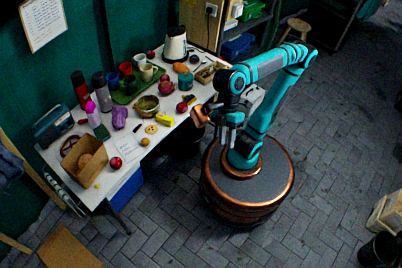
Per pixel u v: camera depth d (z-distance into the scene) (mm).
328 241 2076
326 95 2742
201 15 1369
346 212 2208
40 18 724
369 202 2294
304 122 2507
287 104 2570
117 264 1729
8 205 1301
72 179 1111
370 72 3180
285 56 933
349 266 2025
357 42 3505
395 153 2602
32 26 716
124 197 1820
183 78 1358
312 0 2464
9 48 729
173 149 2151
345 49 3300
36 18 703
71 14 920
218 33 1445
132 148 1239
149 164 2060
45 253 1598
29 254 1587
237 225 1837
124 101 1342
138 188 1955
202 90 1459
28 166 1202
